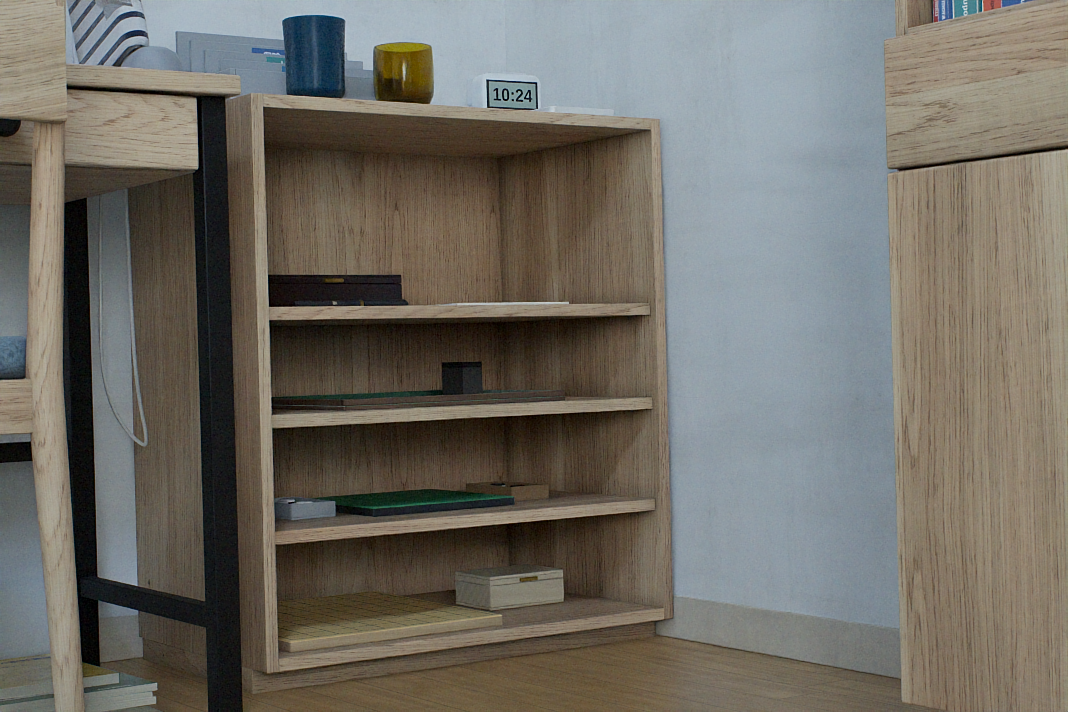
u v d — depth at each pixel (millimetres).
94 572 2400
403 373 2721
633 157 2542
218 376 2037
